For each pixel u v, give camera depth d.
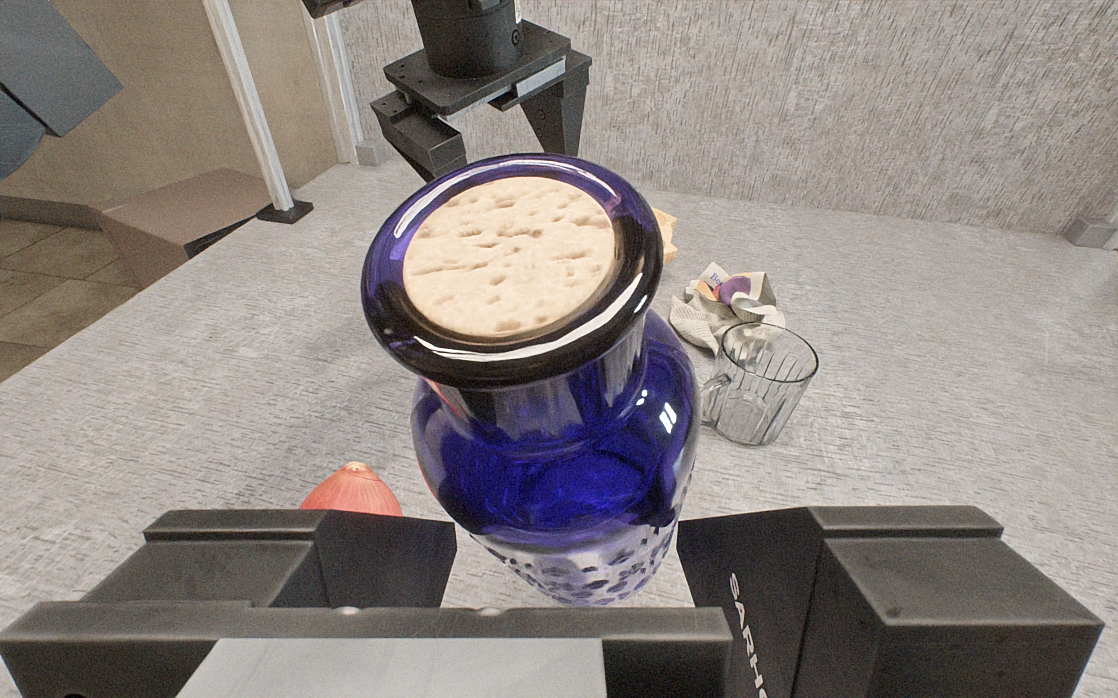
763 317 0.542
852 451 0.449
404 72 0.306
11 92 0.101
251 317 0.565
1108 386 0.533
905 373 0.536
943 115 0.747
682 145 0.844
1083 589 0.359
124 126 2.043
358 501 0.310
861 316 0.616
